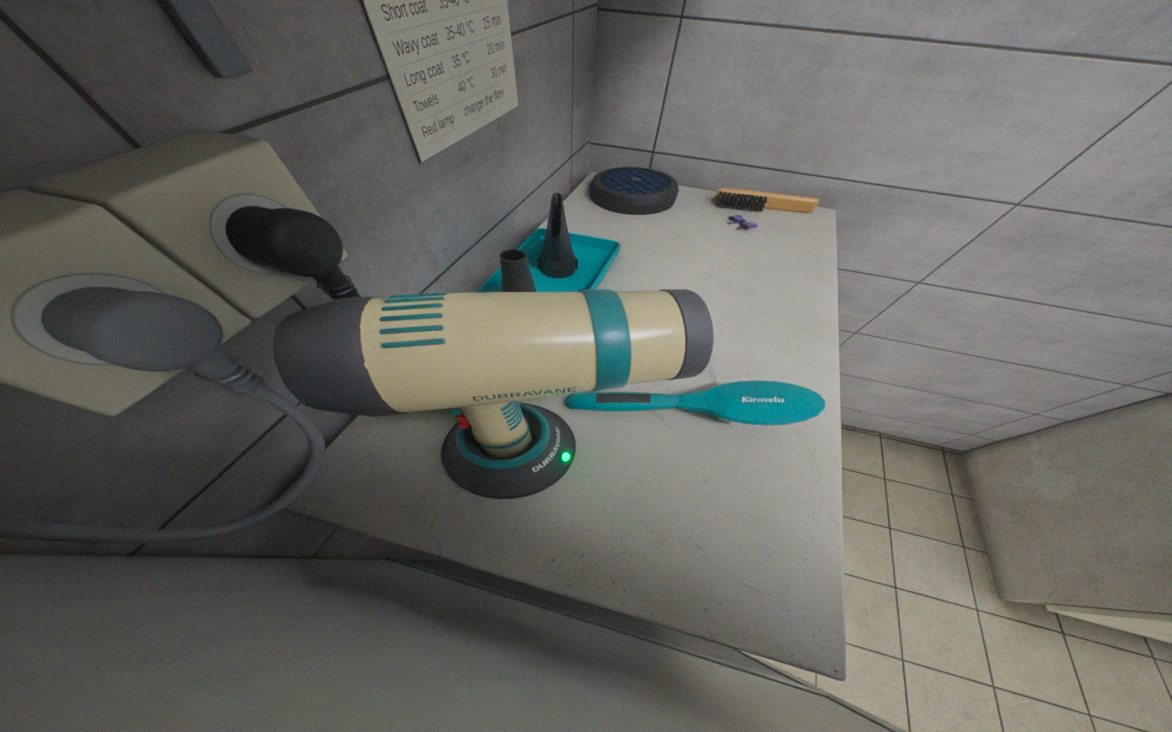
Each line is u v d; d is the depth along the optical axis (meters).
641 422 0.379
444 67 0.320
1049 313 0.769
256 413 0.284
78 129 0.159
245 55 0.199
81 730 0.089
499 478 0.305
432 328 0.155
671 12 0.518
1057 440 1.047
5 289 0.131
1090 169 0.550
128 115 0.170
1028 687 0.915
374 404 0.166
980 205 0.628
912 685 0.908
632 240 0.588
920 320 0.870
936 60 0.493
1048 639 0.979
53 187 0.150
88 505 0.211
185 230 0.170
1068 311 0.755
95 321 0.135
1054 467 1.029
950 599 1.028
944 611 1.010
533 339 0.162
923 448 1.324
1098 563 0.867
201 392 0.243
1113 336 0.778
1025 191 0.595
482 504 0.321
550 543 0.304
